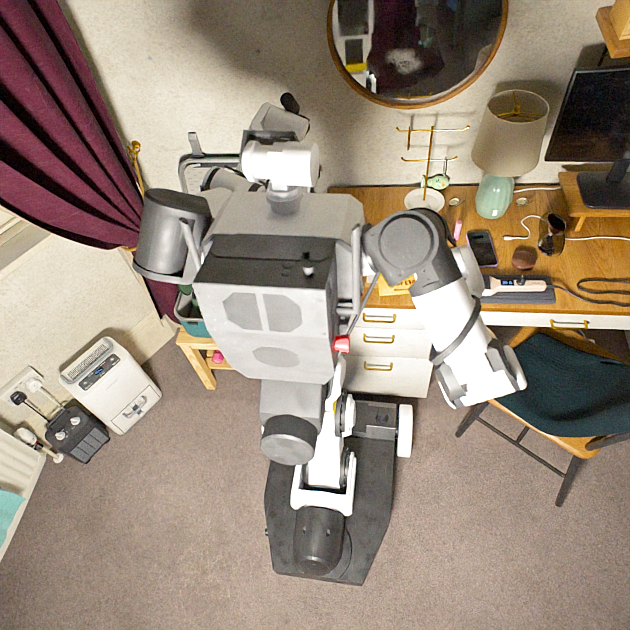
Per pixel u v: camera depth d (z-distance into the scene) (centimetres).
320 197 84.7
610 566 166.2
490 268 151.5
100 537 188.4
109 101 164.7
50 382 197.7
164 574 178.5
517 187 171.1
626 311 137.8
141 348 227.1
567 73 140.3
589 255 150.6
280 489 175.5
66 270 178.4
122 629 169.7
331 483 161.0
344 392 143.8
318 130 165.0
